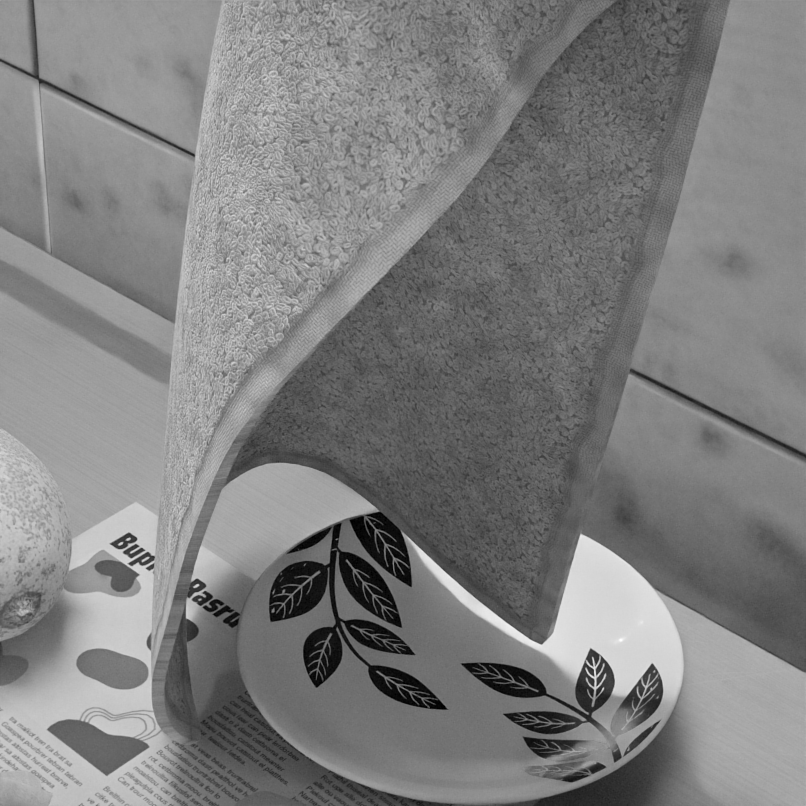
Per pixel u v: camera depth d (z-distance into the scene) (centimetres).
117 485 83.6
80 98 96.5
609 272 64.0
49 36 95.5
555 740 71.3
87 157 97.5
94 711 73.4
